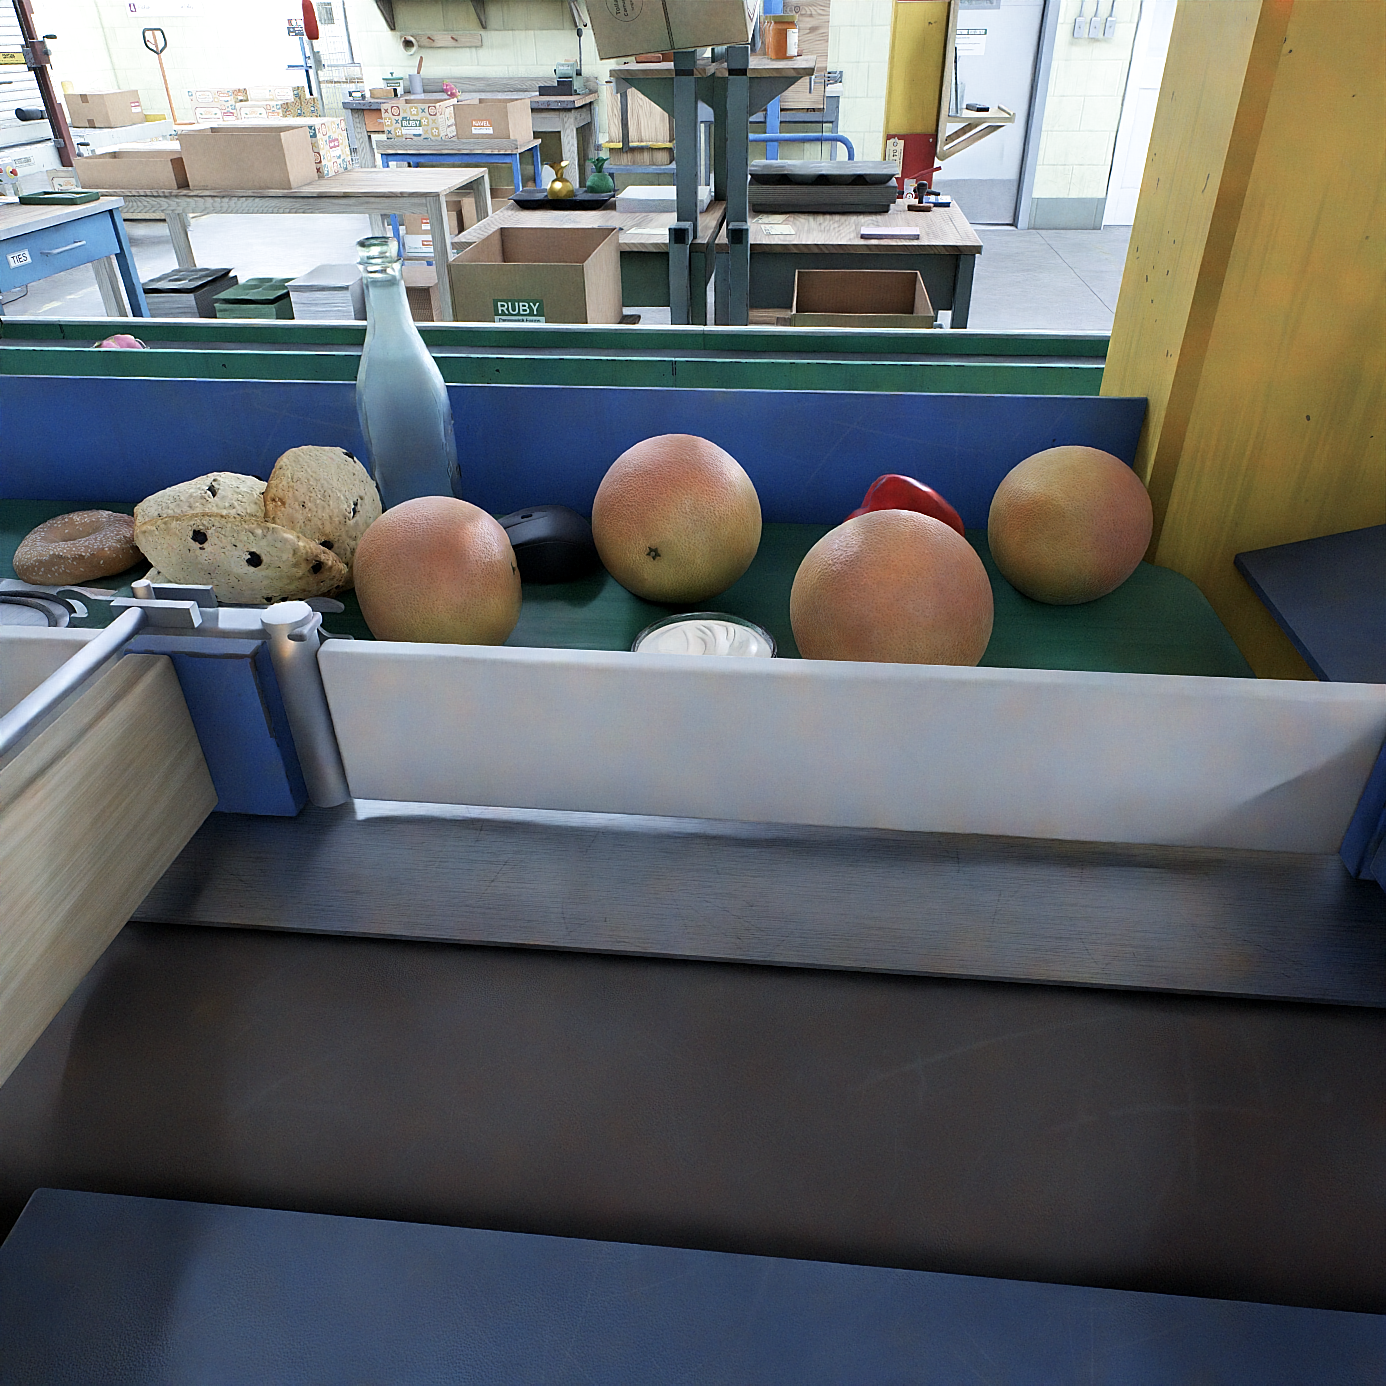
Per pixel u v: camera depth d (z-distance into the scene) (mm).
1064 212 7285
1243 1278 370
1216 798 465
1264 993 434
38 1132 414
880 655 530
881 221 2727
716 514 631
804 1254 384
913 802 483
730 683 458
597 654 467
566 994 441
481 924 471
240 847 509
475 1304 363
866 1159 390
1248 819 470
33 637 486
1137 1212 377
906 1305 360
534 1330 356
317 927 472
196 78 12099
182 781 485
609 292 2375
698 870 491
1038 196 7249
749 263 2564
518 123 5452
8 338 2068
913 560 524
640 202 2878
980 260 6496
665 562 644
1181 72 690
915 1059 412
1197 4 666
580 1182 394
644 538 639
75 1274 374
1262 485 698
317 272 4598
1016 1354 347
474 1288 367
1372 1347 347
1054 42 6748
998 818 484
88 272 6500
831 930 464
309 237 7427
